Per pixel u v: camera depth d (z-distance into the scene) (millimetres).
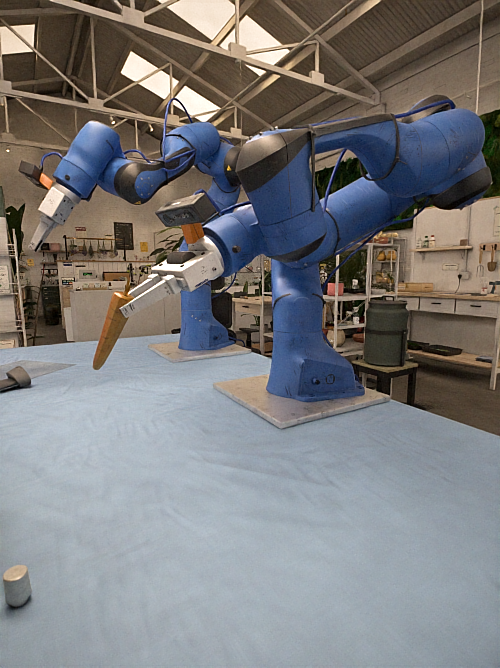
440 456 566
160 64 7980
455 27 5117
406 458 562
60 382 977
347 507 445
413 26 5495
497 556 361
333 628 290
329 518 425
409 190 590
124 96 9616
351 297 2795
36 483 498
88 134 861
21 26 6801
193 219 519
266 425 692
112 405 802
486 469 526
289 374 801
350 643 277
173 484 497
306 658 266
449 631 284
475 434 642
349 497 465
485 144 5232
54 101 6497
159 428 681
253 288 7133
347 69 6350
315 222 530
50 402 822
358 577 340
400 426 681
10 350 1405
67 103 6605
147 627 291
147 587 330
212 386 936
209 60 7458
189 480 507
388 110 6649
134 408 784
